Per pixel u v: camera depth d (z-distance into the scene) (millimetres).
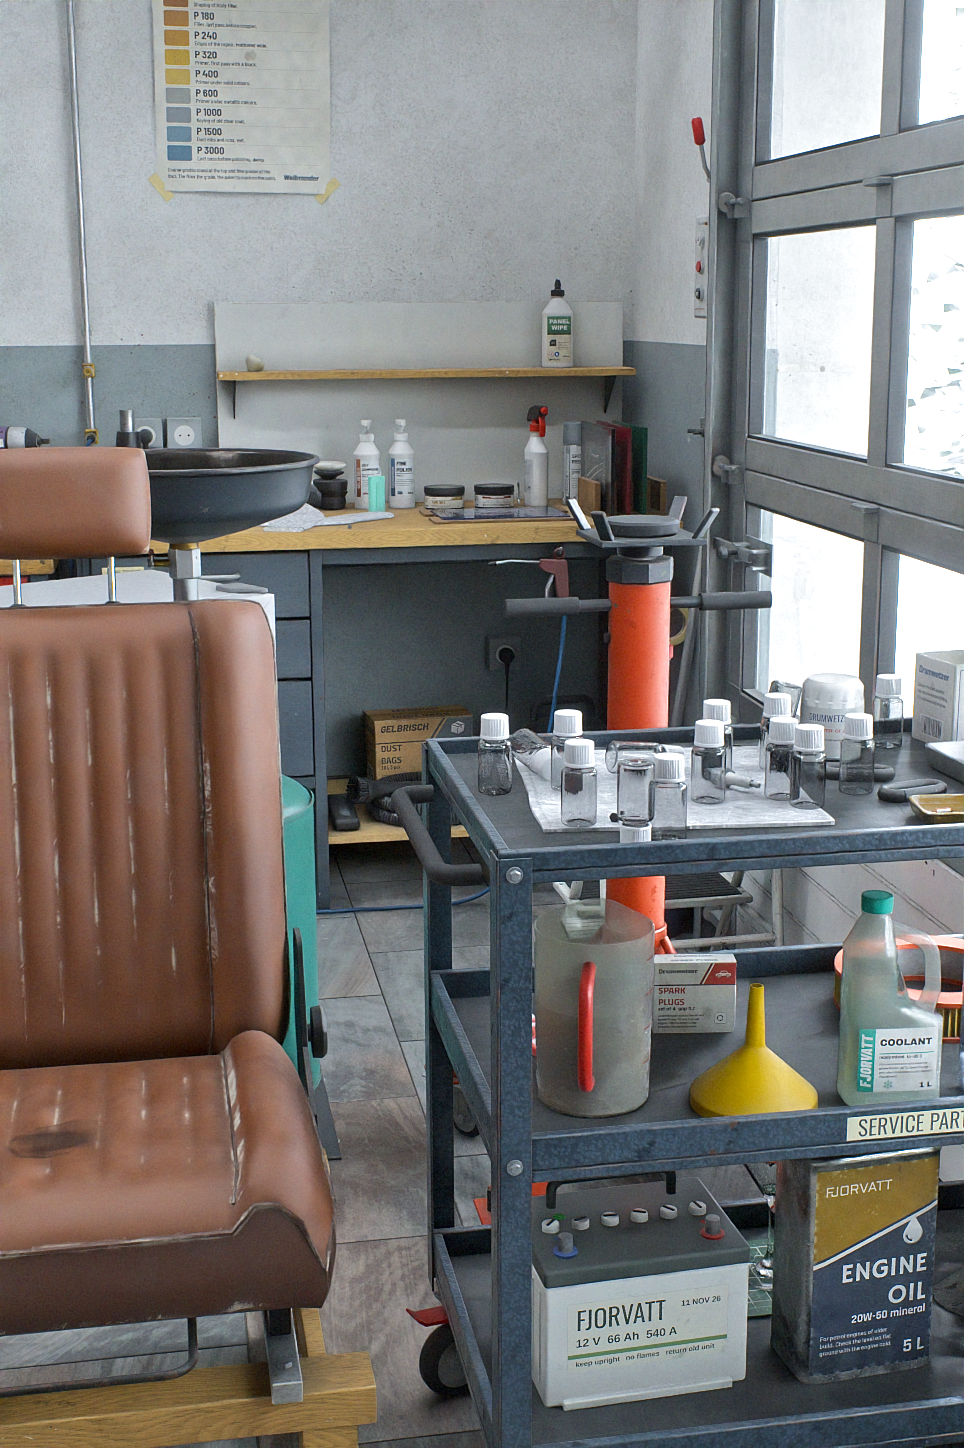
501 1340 1875
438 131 4476
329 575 4666
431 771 2191
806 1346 2082
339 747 4769
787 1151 1891
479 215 4538
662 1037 2173
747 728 2293
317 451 4563
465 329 4563
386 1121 3160
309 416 4541
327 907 4254
